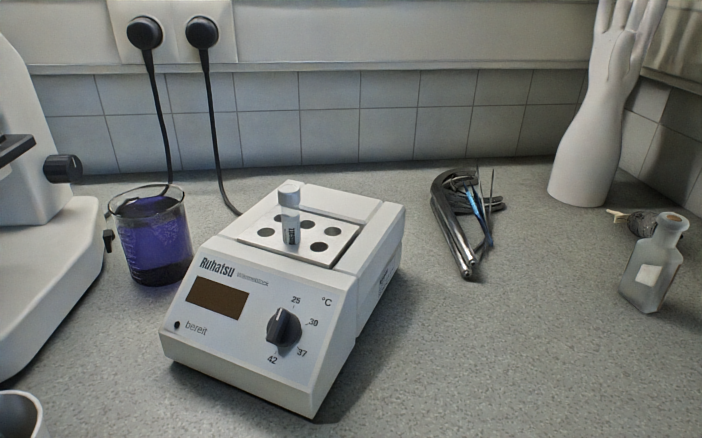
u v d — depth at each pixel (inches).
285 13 23.05
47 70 22.57
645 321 17.72
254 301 14.20
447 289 19.14
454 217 21.95
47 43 21.97
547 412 14.02
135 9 21.52
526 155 32.42
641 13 21.37
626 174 30.10
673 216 16.78
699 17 22.21
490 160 31.55
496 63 26.27
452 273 20.12
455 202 25.56
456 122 30.17
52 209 19.51
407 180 28.36
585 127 24.43
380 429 13.37
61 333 16.34
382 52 24.88
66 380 14.57
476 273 20.16
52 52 22.20
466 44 25.41
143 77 25.49
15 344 14.05
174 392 14.28
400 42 24.76
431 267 20.47
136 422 13.33
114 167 27.89
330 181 27.95
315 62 24.50
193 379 14.74
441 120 29.92
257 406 13.93
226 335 13.90
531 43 26.00
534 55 26.40
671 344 16.68
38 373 14.78
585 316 17.88
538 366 15.61
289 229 15.23
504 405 14.20
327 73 27.11
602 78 23.54
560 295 18.97
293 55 24.18
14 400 10.47
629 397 14.59
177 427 13.23
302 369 12.93
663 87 27.07
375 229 16.85
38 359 15.28
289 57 24.20
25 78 17.90
